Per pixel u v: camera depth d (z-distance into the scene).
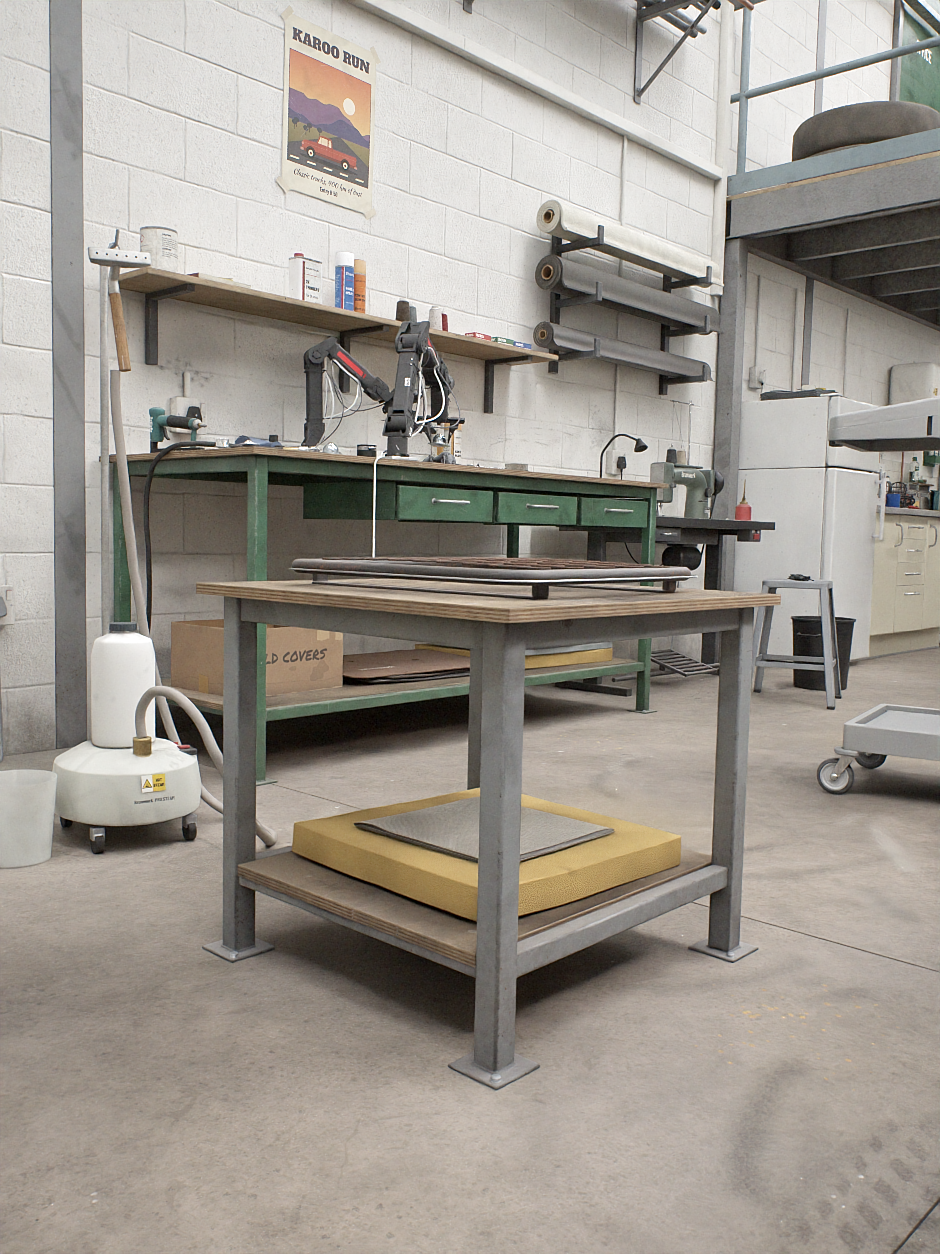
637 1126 1.277
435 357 3.442
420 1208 1.113
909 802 2.911
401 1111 1.299
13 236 3.140
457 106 4.401
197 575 3.670
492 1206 1.119
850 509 5.864
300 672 3.289
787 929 1.942
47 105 3.184
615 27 5.114
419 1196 1.133
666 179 5.510
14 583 3.216
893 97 7.328
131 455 3.237
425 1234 1.072
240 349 3.731
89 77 3.270
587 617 1.404
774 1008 1.608
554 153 4.859
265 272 3.782
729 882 1.799
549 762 3.319
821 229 6.306
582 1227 1.088
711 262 5.568
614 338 5.288
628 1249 1.056
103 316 2.467
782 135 6.338
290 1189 1.140
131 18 3.354
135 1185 1.141
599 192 5.117
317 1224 1.083
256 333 3.774
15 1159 1.182
